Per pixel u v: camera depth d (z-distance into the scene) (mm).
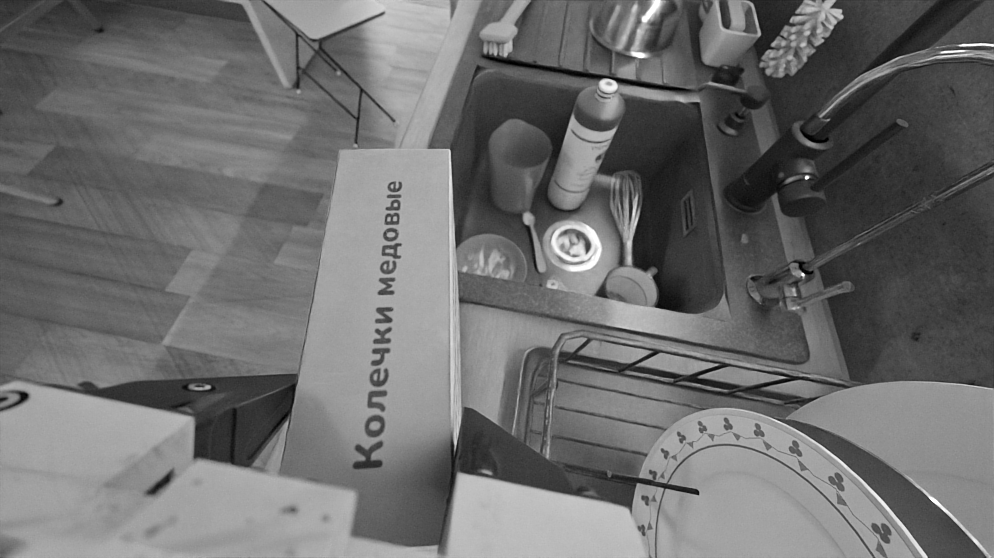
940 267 331
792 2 601
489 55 622
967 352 301
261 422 113
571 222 709
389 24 2202
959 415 197
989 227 302
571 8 725
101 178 1558
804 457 192
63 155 1605
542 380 375
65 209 1476
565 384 374
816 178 393
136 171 1585
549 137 707
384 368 133
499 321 407
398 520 111
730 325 409
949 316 317
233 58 1976
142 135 1684
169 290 1339
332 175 1632
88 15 1948
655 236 650
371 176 174
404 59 2050
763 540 210
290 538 52
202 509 53
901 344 350
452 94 568
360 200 168
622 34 639
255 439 113
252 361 1236
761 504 217
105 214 1475
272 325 1298
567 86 610
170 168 1603
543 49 655
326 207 1549
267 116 1784
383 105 1865
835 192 453
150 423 79
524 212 707
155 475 75
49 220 1449
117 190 1533
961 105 338
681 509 267
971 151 324
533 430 329
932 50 223
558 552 70
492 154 763
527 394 367
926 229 347
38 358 1204
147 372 1202
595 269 663
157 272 1370
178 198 1531
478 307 413
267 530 52
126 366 1207
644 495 294
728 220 480
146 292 1331
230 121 1755
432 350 137
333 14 1319
